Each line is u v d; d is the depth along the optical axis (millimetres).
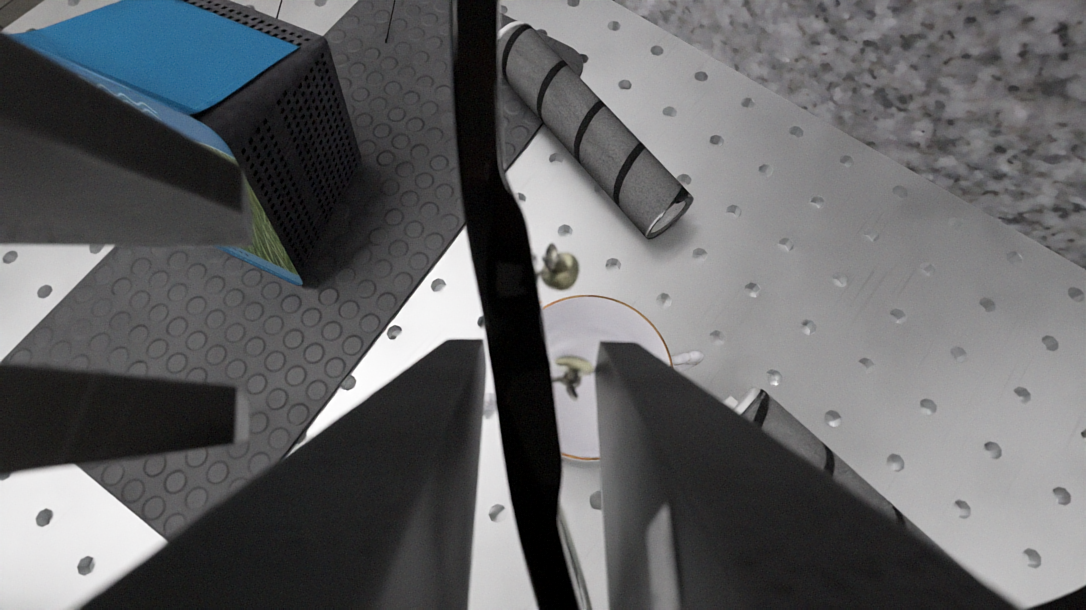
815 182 506
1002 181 461
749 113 532
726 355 453
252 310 469
